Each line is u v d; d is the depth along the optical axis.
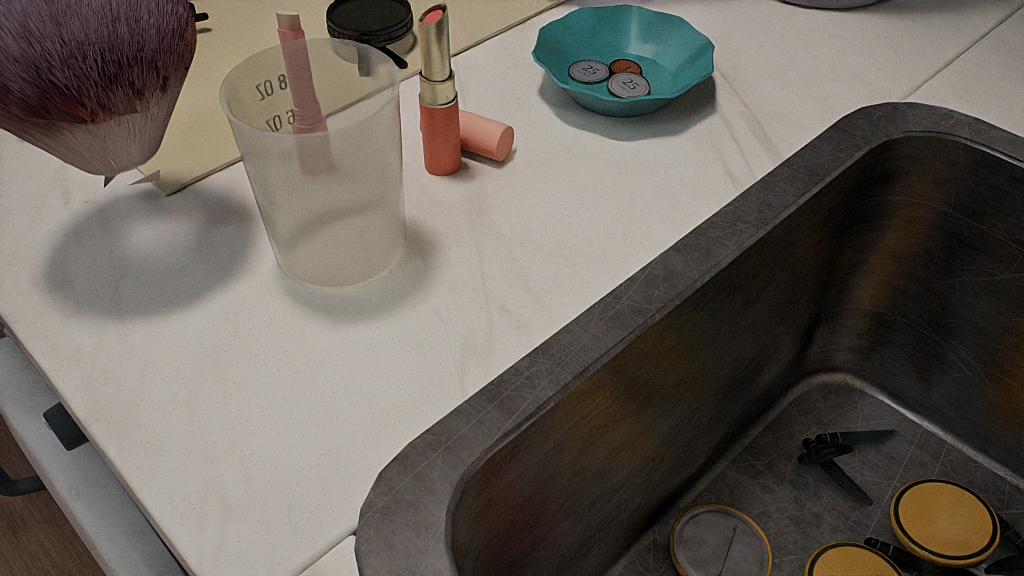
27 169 0.441
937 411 0.549
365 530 0.296
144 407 0.336
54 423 0.489
